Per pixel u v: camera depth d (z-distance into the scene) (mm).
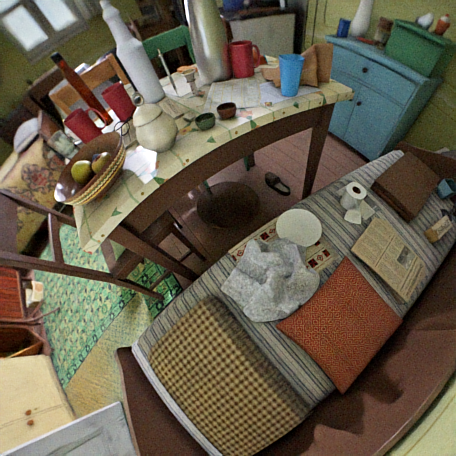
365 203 594
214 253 1037
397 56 412
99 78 327
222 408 489
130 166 284
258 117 300
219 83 326
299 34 659
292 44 706
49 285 1018
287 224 568
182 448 450
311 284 538
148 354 495
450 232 589
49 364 897
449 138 651
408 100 534
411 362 377
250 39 585
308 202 591
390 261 540
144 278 1015
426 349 363
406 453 225
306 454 366
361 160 1152
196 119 273
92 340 959
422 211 598
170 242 1050
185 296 548
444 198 607
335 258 561
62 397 862
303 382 517
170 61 1337
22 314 806
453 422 199
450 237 585
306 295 544
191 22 170
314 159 651
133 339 961
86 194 216
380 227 556
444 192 565
